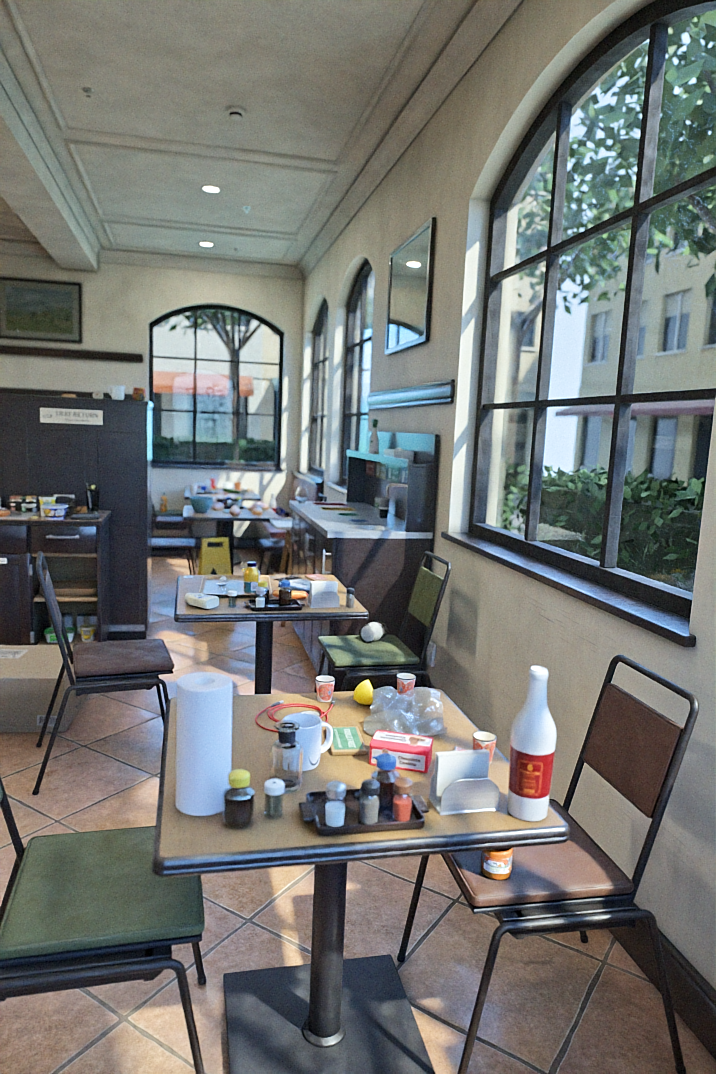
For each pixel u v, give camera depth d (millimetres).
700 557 1826
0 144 4296
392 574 3788
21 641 4190
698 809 1825
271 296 8252
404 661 3154
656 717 1710
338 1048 1687
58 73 3857
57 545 4151
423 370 4019
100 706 3705
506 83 2985
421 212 4079
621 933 2108
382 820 1339
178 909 1462
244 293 8186
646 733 1725
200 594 2887
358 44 3439
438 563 3748
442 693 2023
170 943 1423
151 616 5462
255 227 6677
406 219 4364
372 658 3139
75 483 4597
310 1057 1660
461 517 3605
